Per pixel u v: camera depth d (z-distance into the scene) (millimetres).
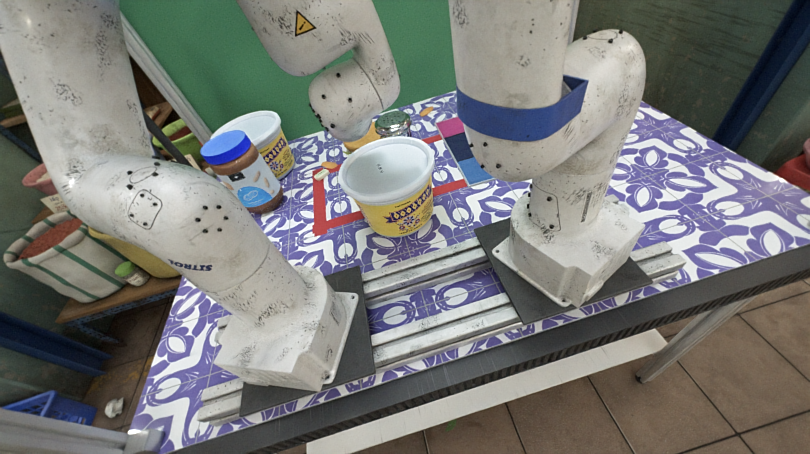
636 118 698
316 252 610
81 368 1372
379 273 496
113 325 1632
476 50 180
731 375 998
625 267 418
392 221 545
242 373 368
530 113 188
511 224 413
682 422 944
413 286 497
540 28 154
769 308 1105
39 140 257
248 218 291
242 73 788
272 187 695
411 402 424
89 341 1515
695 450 898
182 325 553
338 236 628
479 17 166
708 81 1440
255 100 838
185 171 246
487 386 900
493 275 502
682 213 512
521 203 428
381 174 537
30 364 1237
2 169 1383
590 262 349
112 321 1650
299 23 299
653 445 922
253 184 656
